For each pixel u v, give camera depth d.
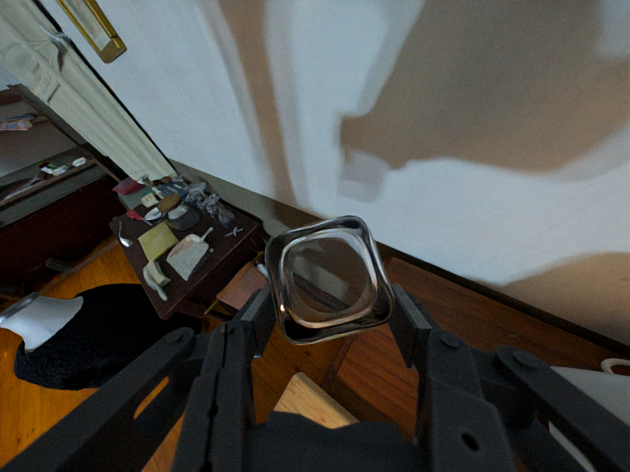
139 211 0.868
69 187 1.705
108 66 0.509
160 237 0.691
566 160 0.127
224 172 0.571
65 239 1.676
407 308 0.071
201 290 0.590
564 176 0.133
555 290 0.203
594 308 0.189
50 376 0.525
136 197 1.564
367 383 0.213
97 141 0.748
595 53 0.091
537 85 0.111
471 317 0.243
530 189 0.153
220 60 0.253
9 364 1.169
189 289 0.519
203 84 0.315
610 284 0.163
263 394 0.905
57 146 1.544
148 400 0.941
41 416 0.939
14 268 1.464
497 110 0.131
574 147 0.120
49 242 1.591
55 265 1.593
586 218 0.142
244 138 0.367
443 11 0.112
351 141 0.231
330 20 0.151
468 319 0.242
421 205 0.237
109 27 0.341
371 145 0.218
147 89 0.465
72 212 1.652
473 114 0.142
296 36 0.175
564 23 0.090
